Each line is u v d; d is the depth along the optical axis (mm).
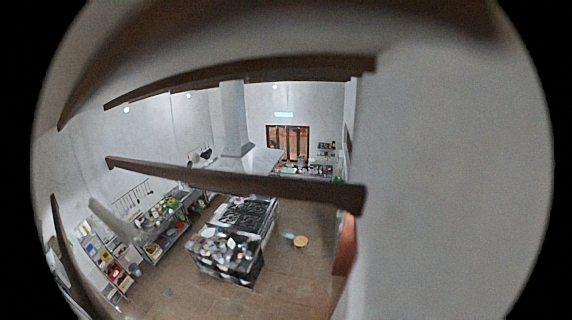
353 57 1130
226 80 2064
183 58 910
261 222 3438
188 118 4781
